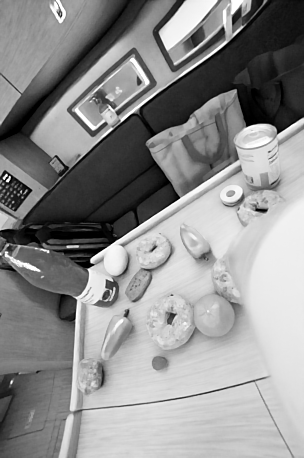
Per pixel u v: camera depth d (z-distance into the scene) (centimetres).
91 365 25.6
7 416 125.7
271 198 25.3
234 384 17.0
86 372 24.5
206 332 19.3
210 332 18.9
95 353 31.9
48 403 107.7
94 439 22.0
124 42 78.8
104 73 86.0
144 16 73.1
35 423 104.8
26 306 80.0
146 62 88.0
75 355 32.3
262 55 54.9
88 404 25.7
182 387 20.0
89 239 84.8
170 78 97.0
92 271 35.2
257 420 14.5
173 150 56.3
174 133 69.3
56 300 98.6
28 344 69.6
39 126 100.8
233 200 31.4
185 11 73.5
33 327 76.7
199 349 22.0
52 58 55.8
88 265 88.3
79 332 36.3
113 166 88.9
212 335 19.1
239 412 15.4
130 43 79.6
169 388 20.8
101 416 23.3
